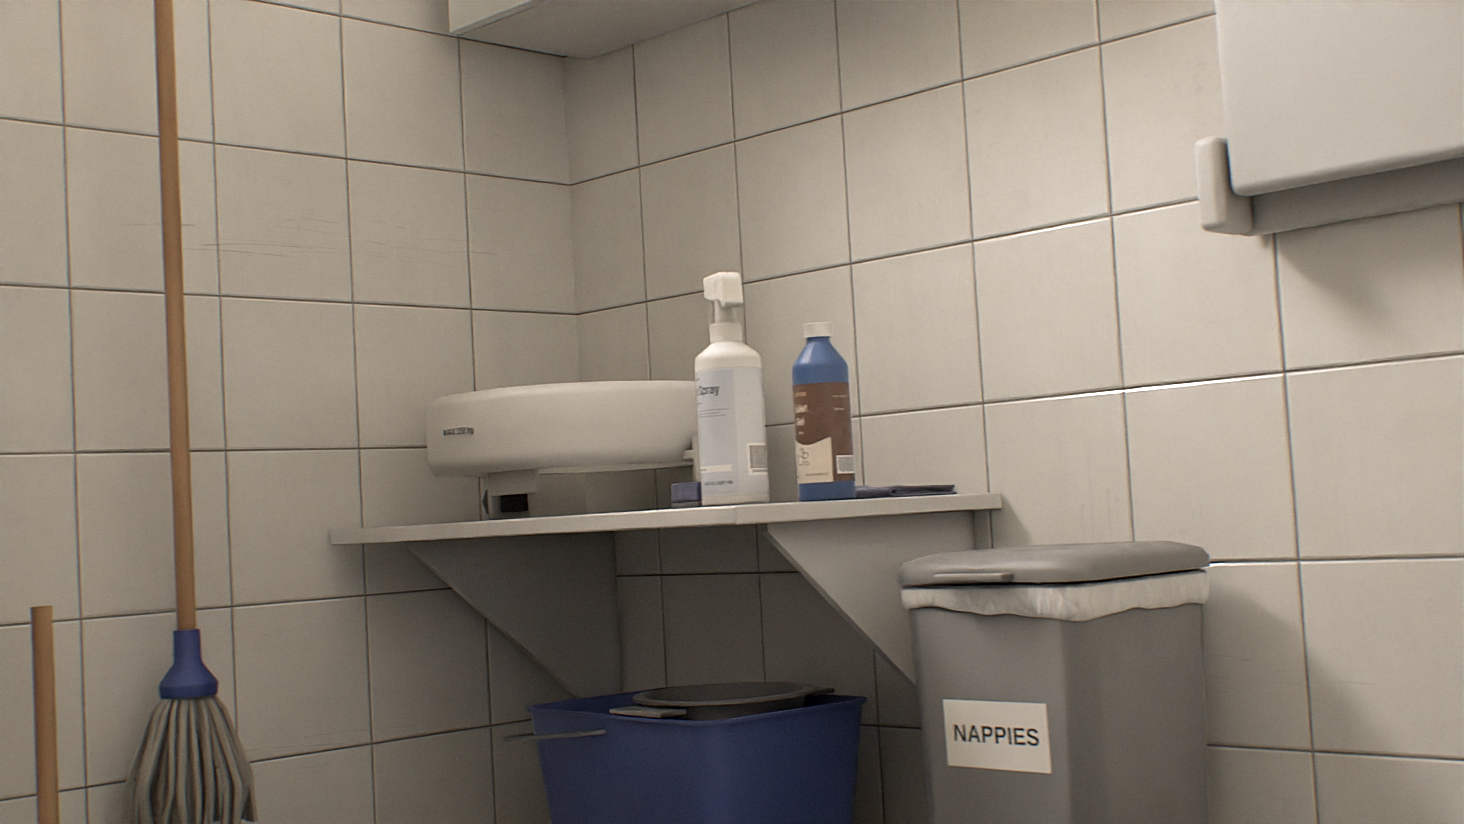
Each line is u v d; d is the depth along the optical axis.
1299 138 1.804
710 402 1.962
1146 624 1.845
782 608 2.453
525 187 2.715
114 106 2.256
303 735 2.373
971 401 2.223
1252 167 1.842
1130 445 2.060
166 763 2.129
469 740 2.560
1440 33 1.699
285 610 2.369
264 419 2.370
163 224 2.203
